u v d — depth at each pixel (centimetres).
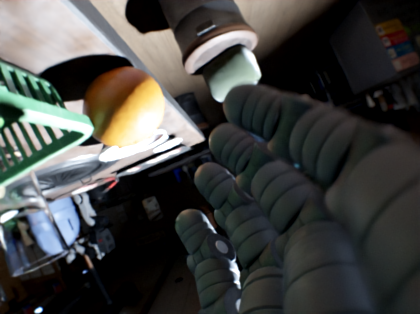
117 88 17.0
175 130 60.8
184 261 494.8
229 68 84.9
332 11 170.1
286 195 7.5
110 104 16.9
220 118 513.5
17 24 9.9
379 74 169.0
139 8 99.3
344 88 305.4
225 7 77.9
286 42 212.3
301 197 7.1
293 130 5.7
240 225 10.2
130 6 95.3
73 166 51.2
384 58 154.9
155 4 100.9
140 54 141.3
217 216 12.0
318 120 5.1
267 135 6.8
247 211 10.6
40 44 12.3
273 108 6.4
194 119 253.9
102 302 403.2
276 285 6.9
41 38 11.9
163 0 86.1
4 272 516.1
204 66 93.3
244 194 11.5
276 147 6.5
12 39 10.6
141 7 99.2
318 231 5.6
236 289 9.8
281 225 7.2
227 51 84.2
